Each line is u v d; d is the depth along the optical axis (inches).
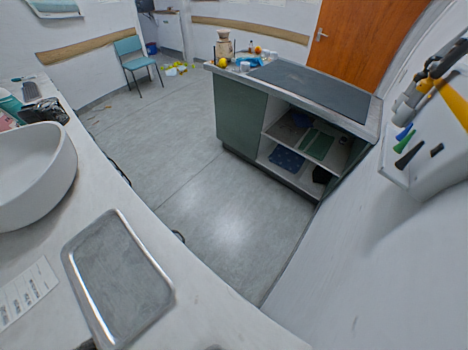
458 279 5.48
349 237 19.37
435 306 5.60
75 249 13.96
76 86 76.29
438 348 5.04
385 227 13.05
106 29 72.52
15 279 11.67
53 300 11.05
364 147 33.03
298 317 16.85
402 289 7.30
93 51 73.83
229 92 48.69
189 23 109.06
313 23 68.46
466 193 6.89
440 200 8.14
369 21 50.49
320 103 34.64
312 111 34.91
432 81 11.43
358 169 33.46
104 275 12.96
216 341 10.75
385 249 11.20
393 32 47.87
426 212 8.84
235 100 49.28
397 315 6.63
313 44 70.63
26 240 13.76
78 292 11.18
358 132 30.85
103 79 86.78
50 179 13.91
